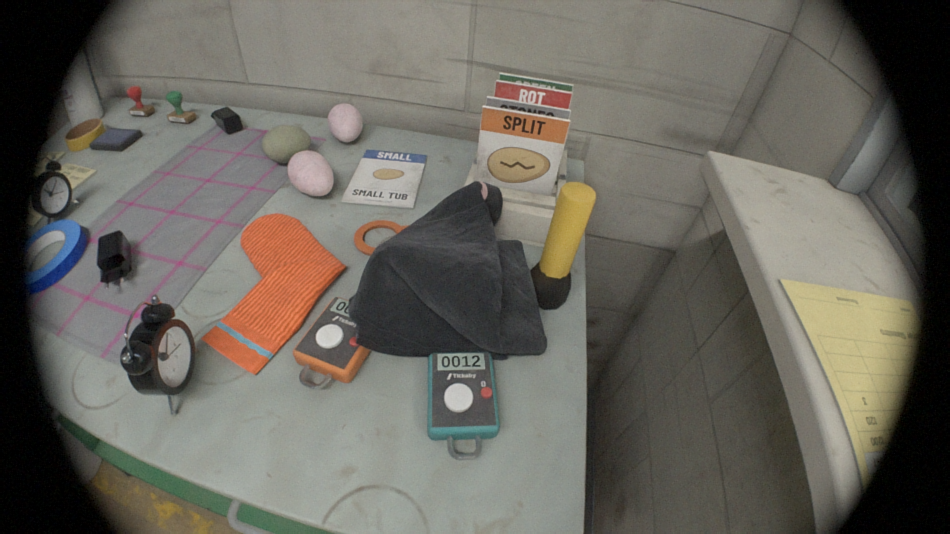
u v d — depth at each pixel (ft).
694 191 2.348
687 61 1.857
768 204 1.126
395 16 1.981
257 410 1.107
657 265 2.810
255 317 1.316
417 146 2.238
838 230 1.073
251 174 1.924
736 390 1.687
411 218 1.781
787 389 0.745
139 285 1.373
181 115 2.240
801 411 0.690
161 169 1.910
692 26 1.741
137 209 1.674
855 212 1.165
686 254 2.507
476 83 2.160
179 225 1.621
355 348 1.197
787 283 0.872
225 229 1.626
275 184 1.878
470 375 1.165
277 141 1.859
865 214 1.166
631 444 2.749
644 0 1.713
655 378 2.603
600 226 2.671
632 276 2.930
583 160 2.359
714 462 1.715
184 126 2.246
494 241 1.345
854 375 0.695
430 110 2.323
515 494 1.013
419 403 1.173
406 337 1.239
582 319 1.450
